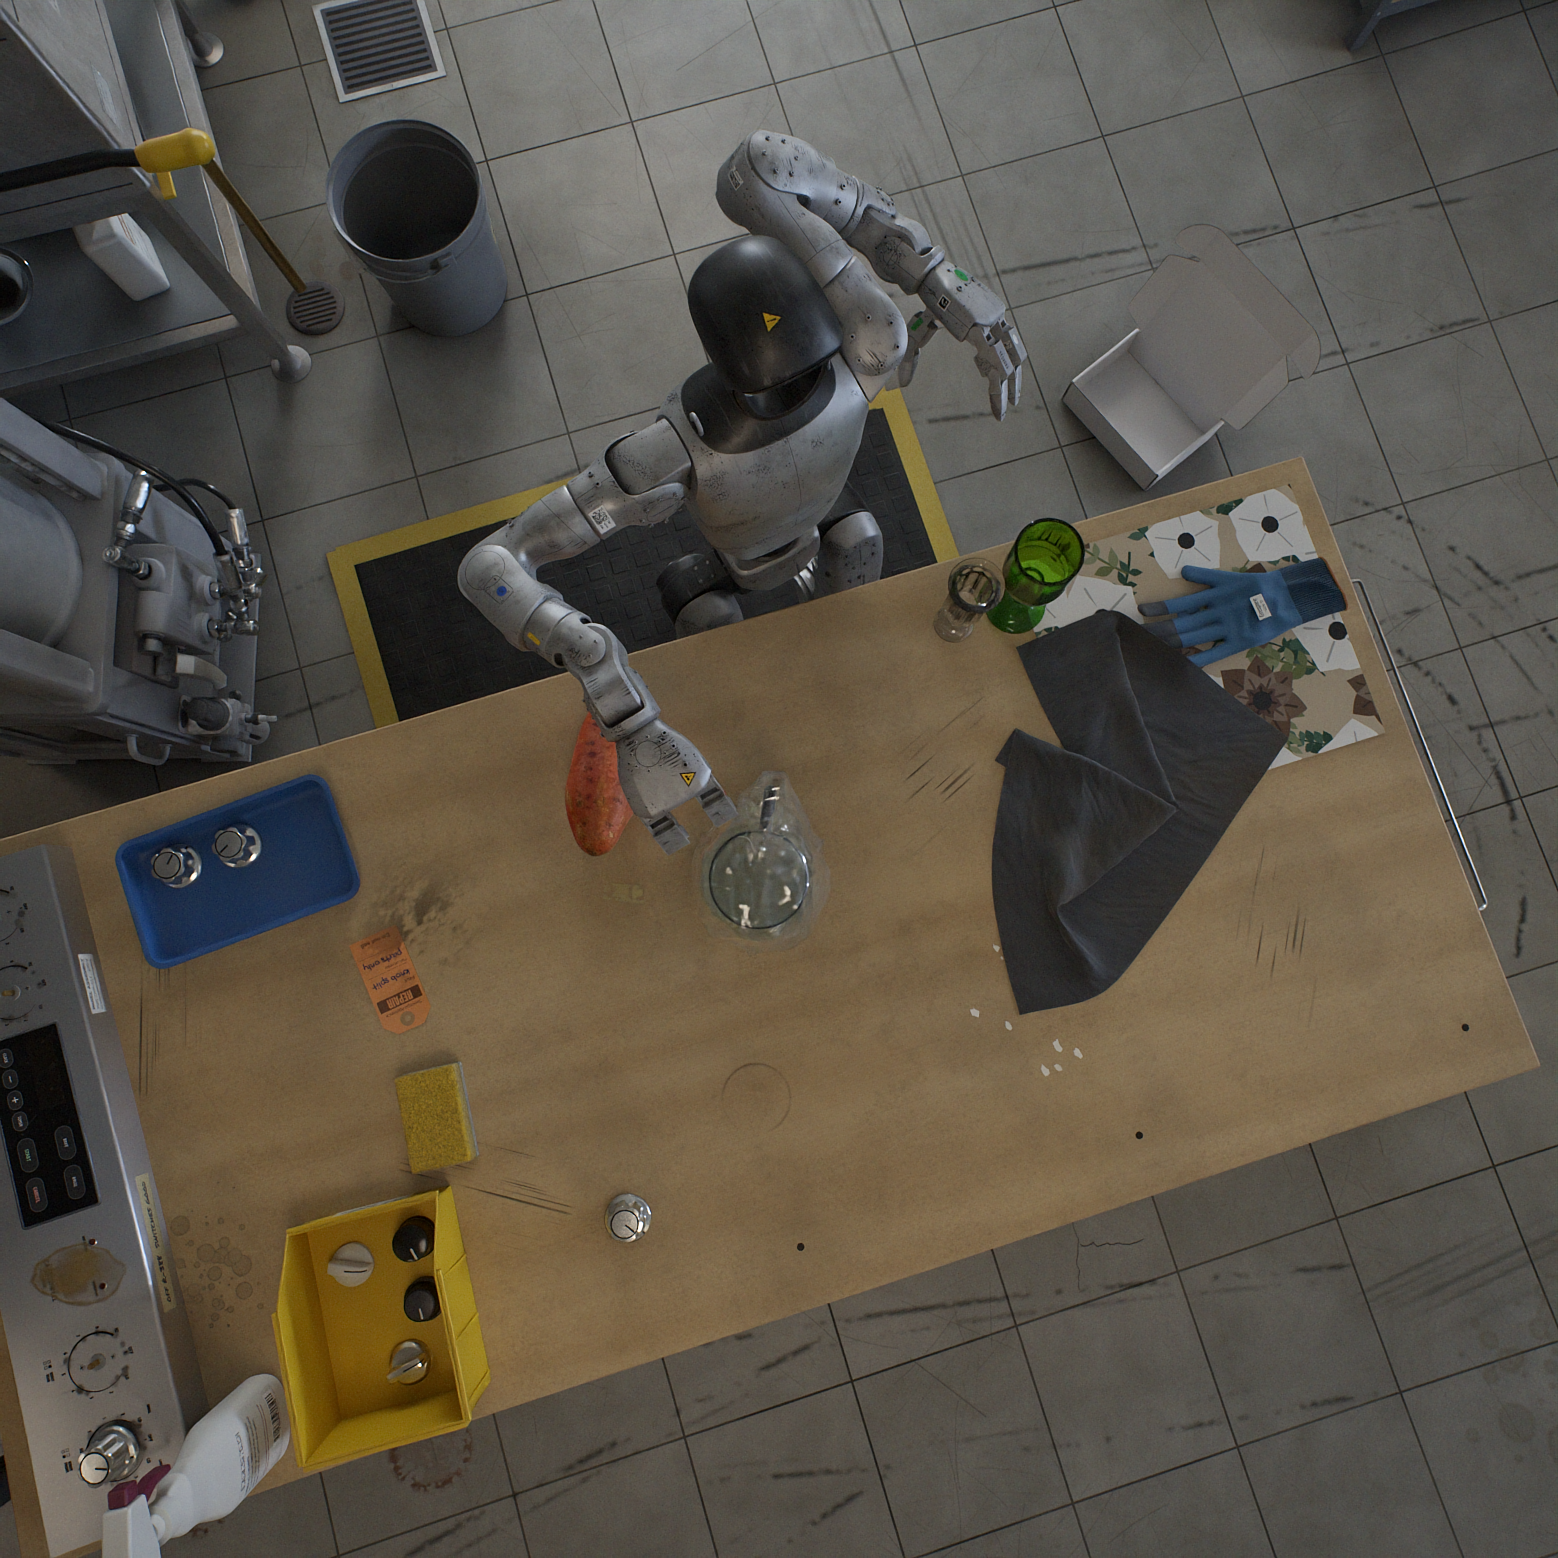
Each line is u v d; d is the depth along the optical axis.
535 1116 1.236
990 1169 1.234
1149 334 2.203
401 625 2.187
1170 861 1.283
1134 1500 1.987
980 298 1.108
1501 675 2.206
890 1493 1.984
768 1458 1.989
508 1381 1.197
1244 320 2.056
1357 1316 2.035
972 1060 1.250
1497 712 2.195
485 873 1.272
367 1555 1.960
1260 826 1.291
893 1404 2.004
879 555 1.553
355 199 2.085
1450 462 2.266
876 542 1.517
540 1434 1.990
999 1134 1.239
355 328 2.276
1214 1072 1.251
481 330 2.279
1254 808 1.294
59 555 1.653
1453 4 2.407
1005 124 2.358
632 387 2.266
